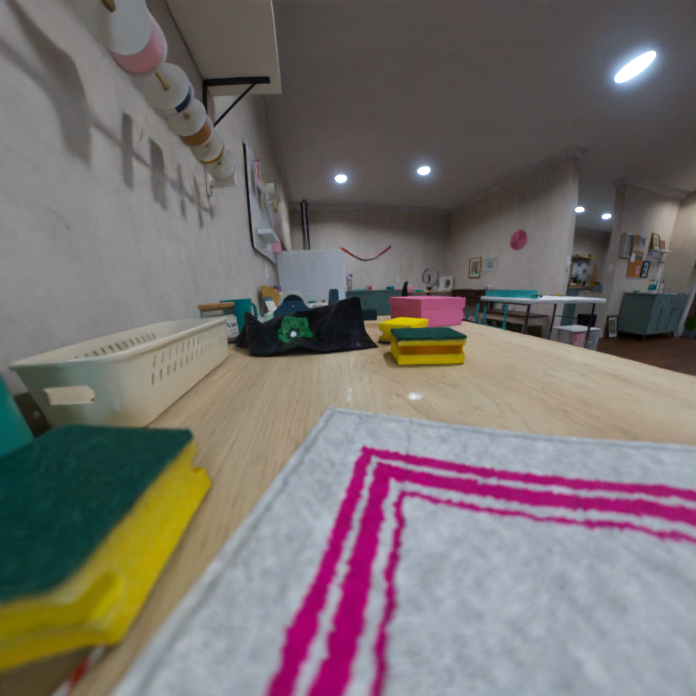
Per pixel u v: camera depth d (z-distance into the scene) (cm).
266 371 30.1
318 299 195.3
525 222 283.7
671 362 189.1
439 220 450.9
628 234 257.4
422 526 9.0
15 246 14.4
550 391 20.5
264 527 9.2
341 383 25.3
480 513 9.3
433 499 10.3
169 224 40.5
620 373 23.0
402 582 7.0
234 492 11.3
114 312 27.0
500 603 5.9
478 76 130.8
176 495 8.7
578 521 8.0
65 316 19.6
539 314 272.8
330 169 277.9
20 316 14.8
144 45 18.3
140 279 32.5
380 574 7.3
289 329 49.4
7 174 14.0
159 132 34.3
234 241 81.9
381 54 118.1
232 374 29.3
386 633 5.5
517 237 298.8
